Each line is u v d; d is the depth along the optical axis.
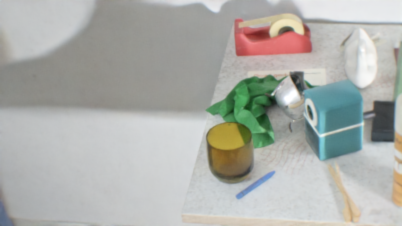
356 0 2.089
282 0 2.120
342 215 1.661
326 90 1.731
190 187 1.748
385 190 1.699
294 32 2.008
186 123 2.370
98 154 2.477
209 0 2.151
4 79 2.382
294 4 2.121
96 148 2.466
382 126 1.794
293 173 1.753
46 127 2.452
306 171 1.754
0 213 2.429
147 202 2.549
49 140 2.477
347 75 1.923
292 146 1.810
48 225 2.647
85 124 2.425
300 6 2.122
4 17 2.270
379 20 2.109
